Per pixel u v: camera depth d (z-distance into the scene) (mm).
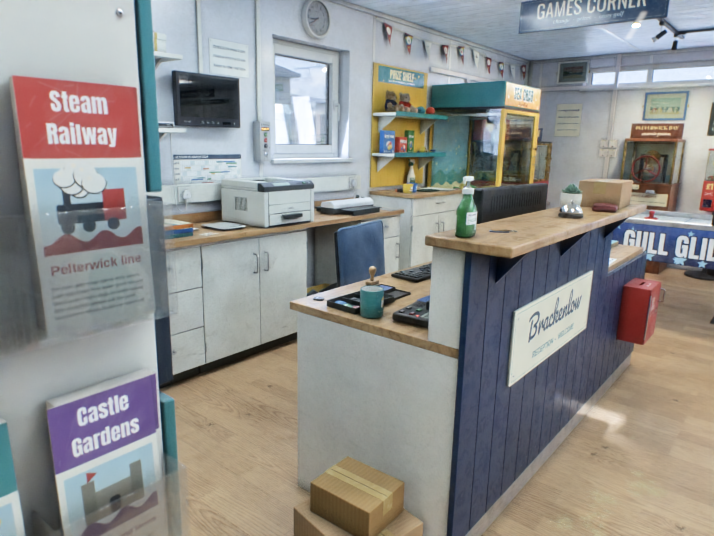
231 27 3360
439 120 5294
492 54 5983
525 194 2189
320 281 4257
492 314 1623
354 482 1616
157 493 571
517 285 1738
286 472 2193
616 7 3146
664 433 2557
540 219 1891
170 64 3088
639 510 2010
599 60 6239
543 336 1979
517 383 1878
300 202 3379
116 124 482
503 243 1414
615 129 6246
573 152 6582
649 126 5790
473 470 1704
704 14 4242
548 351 2050
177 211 3272
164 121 3115
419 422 1676
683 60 5725
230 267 3060
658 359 3452
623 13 3128
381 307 1801
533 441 2115
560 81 6541
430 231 4684
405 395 1694
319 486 1594
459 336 1534
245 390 2902
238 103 3381
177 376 2978
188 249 2829
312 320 1910
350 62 4240
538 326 1921
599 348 2685
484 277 1540
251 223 3251
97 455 516
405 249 4533
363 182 4598
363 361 1785
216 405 2732
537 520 1944
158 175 559
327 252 4159
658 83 5997
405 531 1560
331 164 4256
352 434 1872
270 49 3619
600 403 2842
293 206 3334
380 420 1778
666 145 5915
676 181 5909
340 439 1915
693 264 3825
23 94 424
